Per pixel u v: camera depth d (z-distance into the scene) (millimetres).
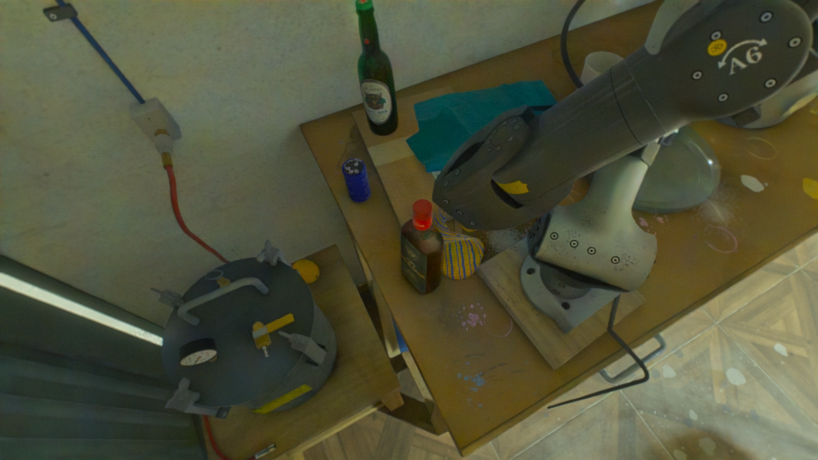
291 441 750
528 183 304
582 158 277
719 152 619
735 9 200
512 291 476
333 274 949
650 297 485
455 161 358
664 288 491
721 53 210
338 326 876
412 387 1222
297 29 551
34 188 550
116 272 755
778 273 1411
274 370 575
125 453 714
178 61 509
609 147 267
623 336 458
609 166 370
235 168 694
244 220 814
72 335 729
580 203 385
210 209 743
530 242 407
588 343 439
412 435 1147
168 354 594
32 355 639
